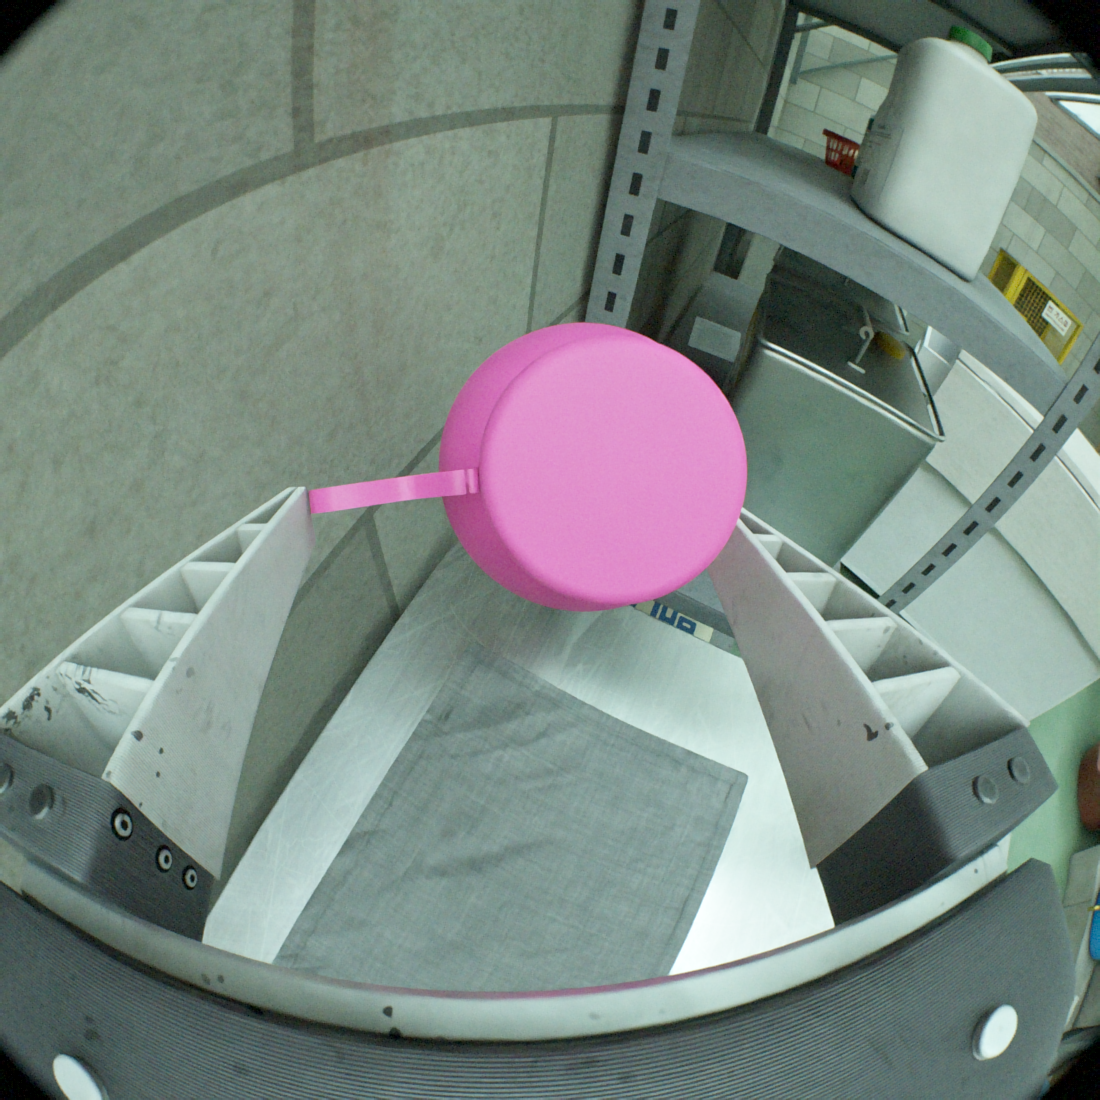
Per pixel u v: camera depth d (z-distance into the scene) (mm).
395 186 163
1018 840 989
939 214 261
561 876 268
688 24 190
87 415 93
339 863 254
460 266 242
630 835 286
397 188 165
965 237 261
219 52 57
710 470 72
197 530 159
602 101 261
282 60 77
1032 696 1071
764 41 615
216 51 56
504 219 254
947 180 230
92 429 97
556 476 72
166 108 59
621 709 337
